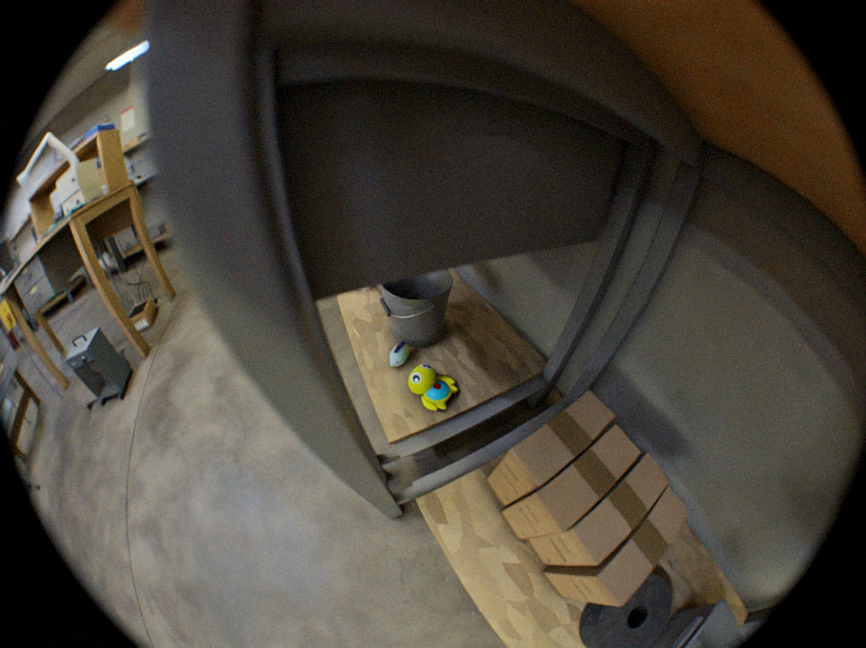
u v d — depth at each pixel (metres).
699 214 0.292
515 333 0.852
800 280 0.128
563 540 0.265
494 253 0.346
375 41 0.112
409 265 0.294
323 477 0.607
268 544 0.418
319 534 0.477
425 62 0.136
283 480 0.576
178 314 1.078
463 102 0.200
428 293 0.854
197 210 0.057
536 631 0.214
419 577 0.420
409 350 0.775
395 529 0.518
